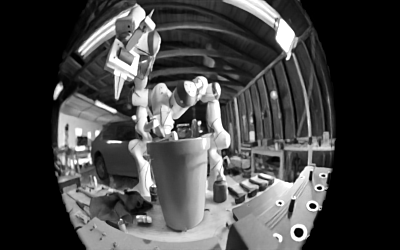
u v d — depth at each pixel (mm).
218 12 1384
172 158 248
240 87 3568
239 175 2510
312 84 665
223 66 2916
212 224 272
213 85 673
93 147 1768
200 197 284
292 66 1121
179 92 360
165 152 239
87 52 558
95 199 206
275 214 120
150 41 300
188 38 2282
